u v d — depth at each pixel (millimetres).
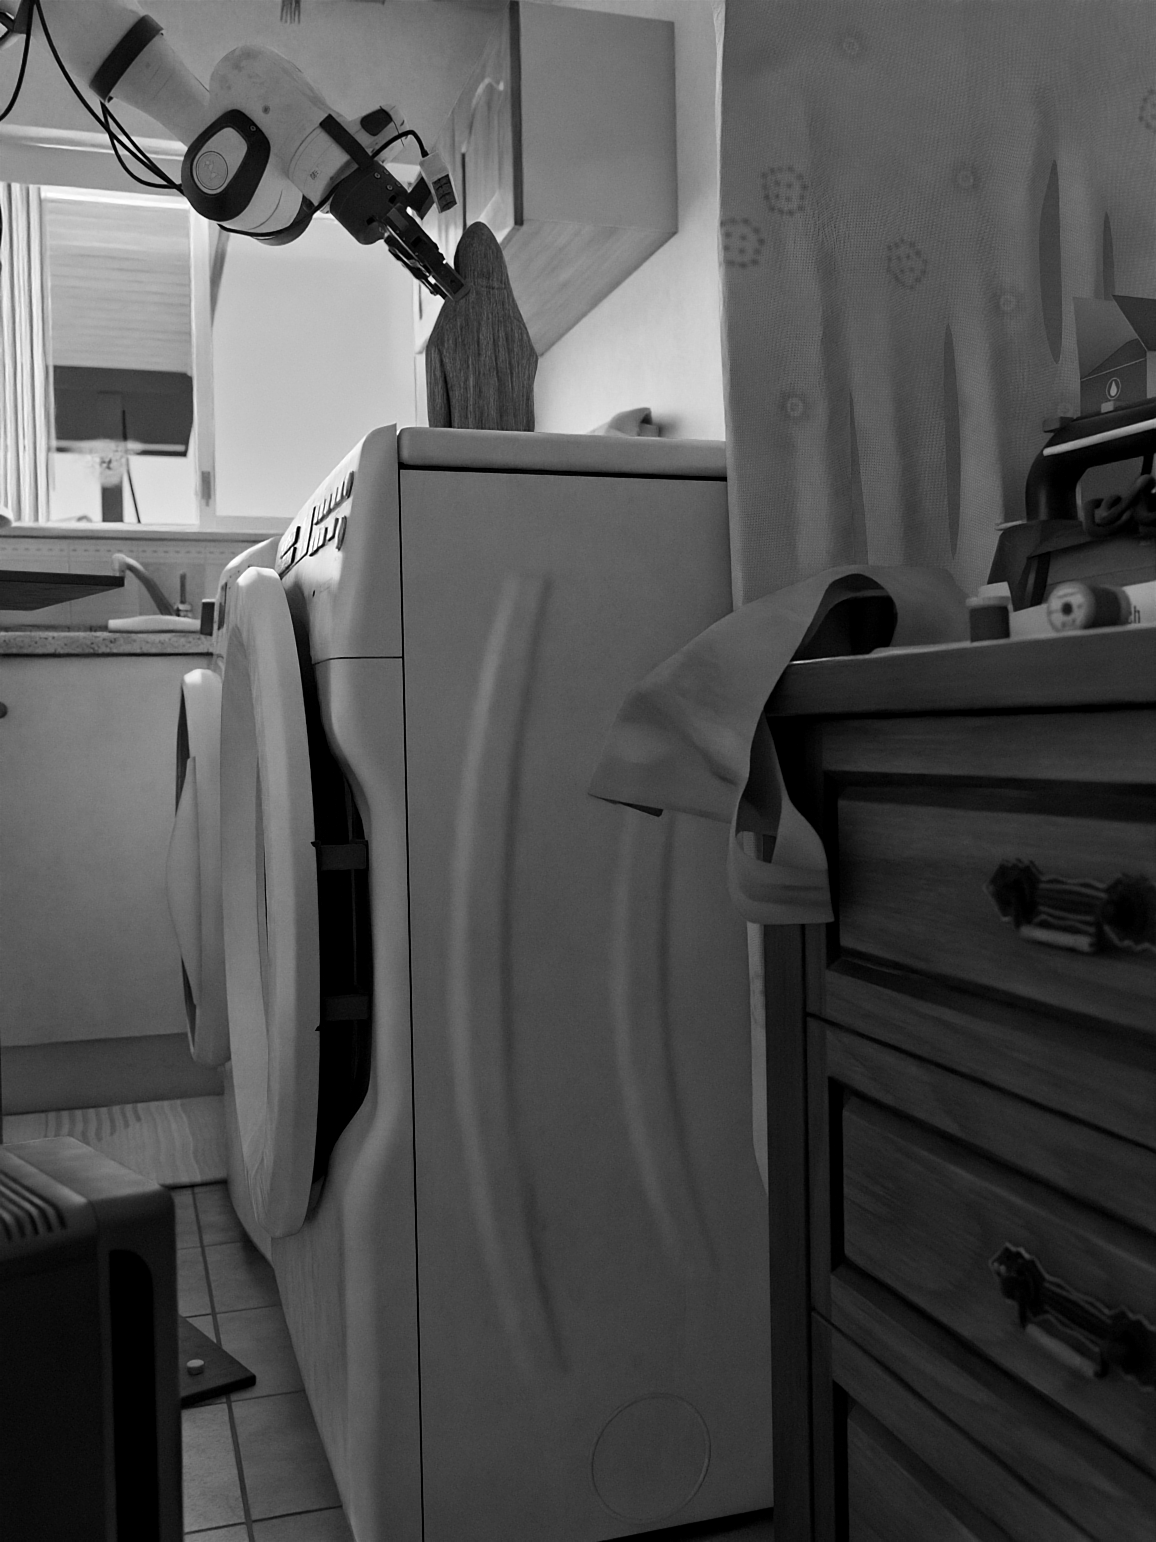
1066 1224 662
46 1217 688
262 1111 1522
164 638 2772
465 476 1180
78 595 1673
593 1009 1221
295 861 1159
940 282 1247
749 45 1198
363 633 1156
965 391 1246
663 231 2697
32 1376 674
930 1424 778
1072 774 648
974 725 721
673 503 1236
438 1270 1184
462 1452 1193
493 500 1188
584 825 1216
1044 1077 674
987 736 710
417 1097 1176
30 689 2729
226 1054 2013
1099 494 1121
